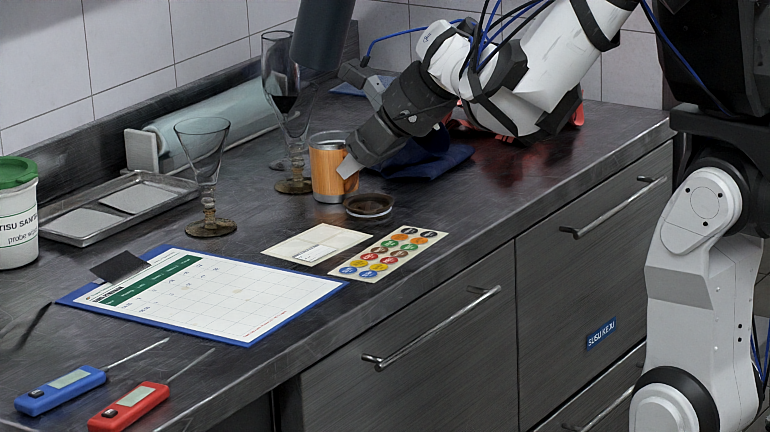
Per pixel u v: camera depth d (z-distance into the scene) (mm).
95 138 2797
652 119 2974
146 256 2488
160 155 2826
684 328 2472
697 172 2339
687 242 2377
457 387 2555
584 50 2146
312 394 2253
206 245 2526
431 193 2684
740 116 2306
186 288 2370
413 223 2569
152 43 2916
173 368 2146
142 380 2118
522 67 2168
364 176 2772
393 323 2385
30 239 2476
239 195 2717
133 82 2894
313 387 2253
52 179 2733
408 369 2436
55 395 2056
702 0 2209
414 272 2396
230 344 2202
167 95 2926
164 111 2923
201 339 2222
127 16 2856
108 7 2816
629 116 2995
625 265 2952
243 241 2533
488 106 2211
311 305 2298
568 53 2145
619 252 2925
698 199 2344
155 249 2512
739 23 2187
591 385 2922
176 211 2663
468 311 2457
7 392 2105
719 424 2477
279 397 2260
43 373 2150
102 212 2663
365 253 2465
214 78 3016
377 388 2378
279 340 2208
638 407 2507
